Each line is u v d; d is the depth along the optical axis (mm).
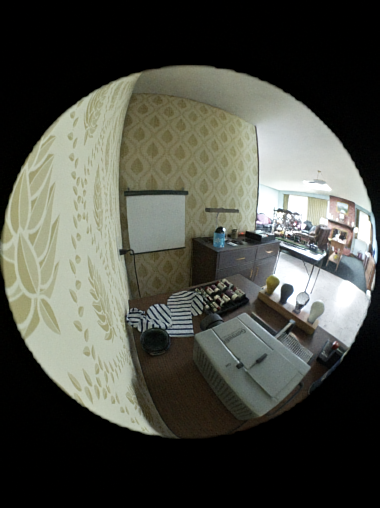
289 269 2438
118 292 420
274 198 6828
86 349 83
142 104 758
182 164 1168
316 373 149
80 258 133
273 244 1419
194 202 1350
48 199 61
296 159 2023
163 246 1342
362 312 630
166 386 224
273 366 164
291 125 933
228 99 823
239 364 181
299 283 1915
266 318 435
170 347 343
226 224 1602
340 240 2234
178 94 791
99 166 231
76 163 104
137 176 1047
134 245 1217
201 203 1385
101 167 254
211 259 1184
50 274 64
